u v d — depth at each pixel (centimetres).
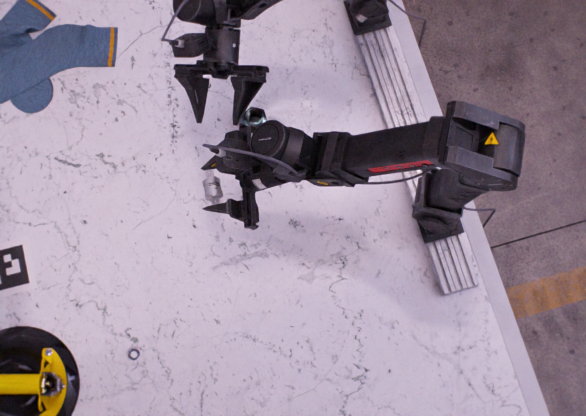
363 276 159.9
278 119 168.1
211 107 169.1
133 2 175.2
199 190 164.8
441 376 154.9
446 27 258.0
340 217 162.8
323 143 139.0
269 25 173.2
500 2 259.6
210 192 152.0
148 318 158.8
